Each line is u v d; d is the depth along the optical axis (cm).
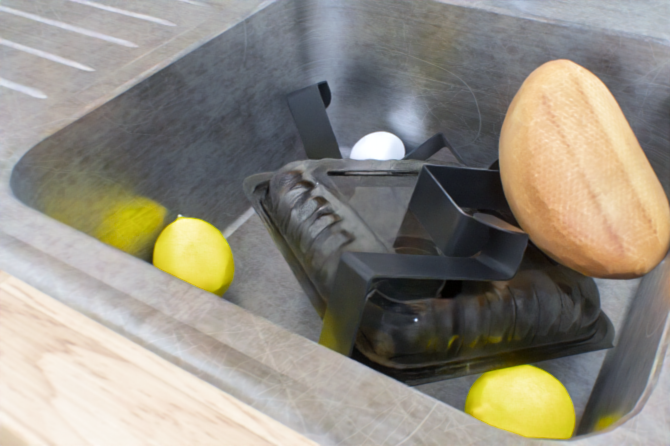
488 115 58.2
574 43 50.9
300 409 24.6
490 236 41.9
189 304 29.2
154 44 51.4
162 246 49.5
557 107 41.8
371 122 65.6
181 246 48.8
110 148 45.4
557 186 41.2
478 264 41.2
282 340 27.4
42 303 29.9
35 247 32.5
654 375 25.7
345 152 68.2
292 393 25.2
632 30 48.8
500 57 54.8
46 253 32.1
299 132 60.7
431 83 59.6
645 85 49.7
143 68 46.9
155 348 27.4
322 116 59.5
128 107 45.8
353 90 64.6
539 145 41.7
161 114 48.7
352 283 36.0
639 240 39.7
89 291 29.8
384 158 61.8
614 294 51.8
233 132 56.5
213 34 51.4
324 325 38.3
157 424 24.8
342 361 26.5
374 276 34.7
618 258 39.8
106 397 25.8
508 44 53.8
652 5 52.2
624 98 51.1
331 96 62.0
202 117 52.6
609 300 51.3
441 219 42.5
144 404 25.5
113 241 48.0
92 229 46.0
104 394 26.0
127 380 26.4
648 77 49.3
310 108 59.7
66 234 33.2
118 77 46.0
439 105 60.3
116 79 45.8
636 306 47.3
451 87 58.7
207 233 50.0
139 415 25.2
